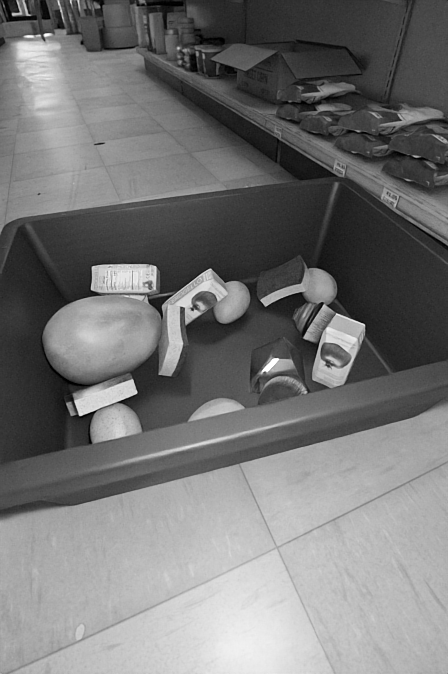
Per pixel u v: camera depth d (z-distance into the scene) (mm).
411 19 932
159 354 506
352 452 421
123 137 1386
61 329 398
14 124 1600
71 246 545
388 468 406
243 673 284
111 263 576
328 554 345
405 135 615
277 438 272
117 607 318
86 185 1039
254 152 1213
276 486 395
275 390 405
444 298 413
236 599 321
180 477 394
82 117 1648
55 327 401
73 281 577
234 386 485
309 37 1349
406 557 341
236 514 375
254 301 615
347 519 368
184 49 1597
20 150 1309
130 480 352
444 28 855
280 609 315
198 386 486
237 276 648
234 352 530
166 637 302
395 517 368
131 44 3935
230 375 499
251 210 583
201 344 544
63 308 422
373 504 378
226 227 589
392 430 441
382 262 507
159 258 591
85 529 367
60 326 400
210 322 579
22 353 404
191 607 317
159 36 2116
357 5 1089
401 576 330
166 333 476
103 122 1566
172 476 381
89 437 434
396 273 482
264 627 306
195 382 492
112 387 392
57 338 398
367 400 275
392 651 291
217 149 1246
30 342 429
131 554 349
